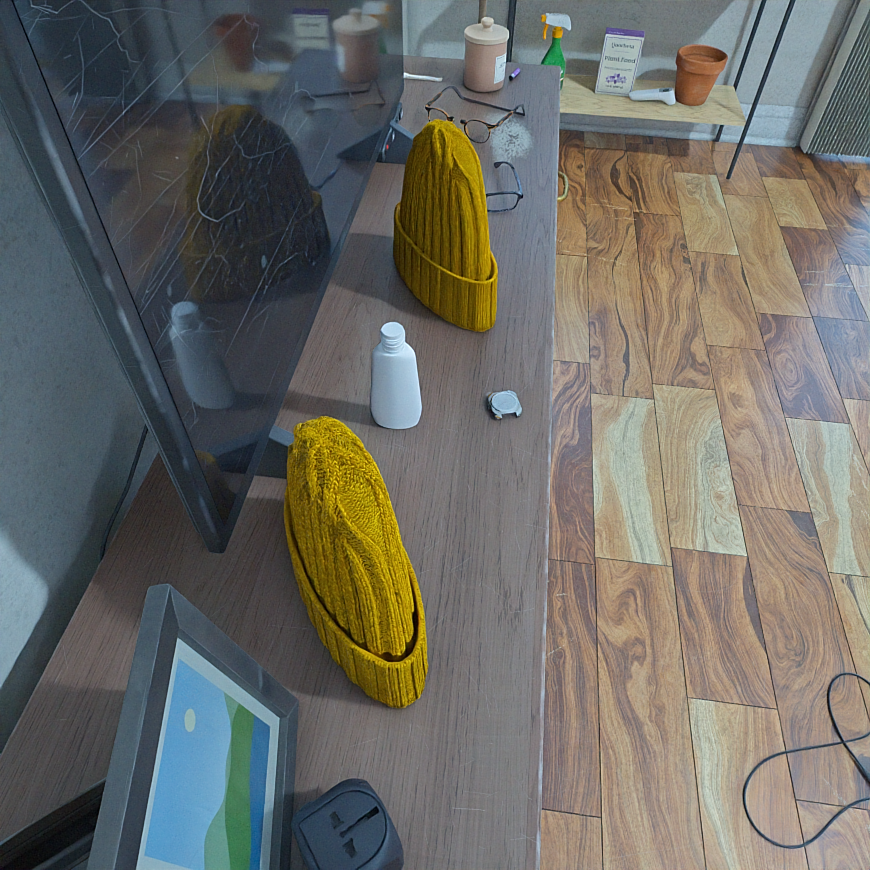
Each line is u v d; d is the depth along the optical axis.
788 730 1.116
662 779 1.063
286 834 0.487
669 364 1.688
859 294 1.890
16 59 0.282
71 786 0.517
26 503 0.637
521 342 0.860
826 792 1.055
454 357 0.840
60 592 0.705
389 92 1.067
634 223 2.108
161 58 0.391
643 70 2.356
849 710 1.139
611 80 2.214
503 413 0.769
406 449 0.741
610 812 1.032
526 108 1.304
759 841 1.010
